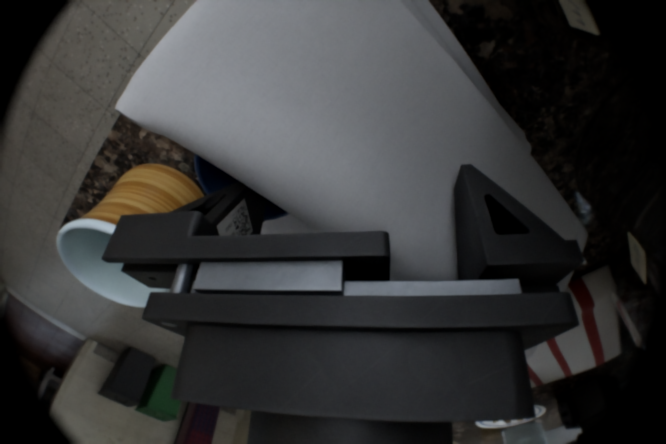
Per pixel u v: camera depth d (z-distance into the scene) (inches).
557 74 6.59
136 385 92.00
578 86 6.69
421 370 2.35
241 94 3.80
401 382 2.33
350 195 4.32
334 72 4.31
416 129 4.82
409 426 2.37
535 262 3.49
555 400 20.15
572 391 18.40
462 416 2.12
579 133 7.47
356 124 4.49
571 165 8.10
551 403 20.56
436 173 5.06
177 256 3.18
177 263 3.30
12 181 53.74
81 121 44.73
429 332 2.51
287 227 10.38
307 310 2.63
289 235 3.10
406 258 4.73
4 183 54.23
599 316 12.60
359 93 4.46
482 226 3.89
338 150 4.32
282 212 6.69
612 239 9.76
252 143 3.82
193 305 2.83
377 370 2.41
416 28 4.48
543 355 14.87
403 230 4.66
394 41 4.42
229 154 3.77
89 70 39.33
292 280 2.92
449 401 2.19
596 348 14.43
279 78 4.03
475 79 5.87
